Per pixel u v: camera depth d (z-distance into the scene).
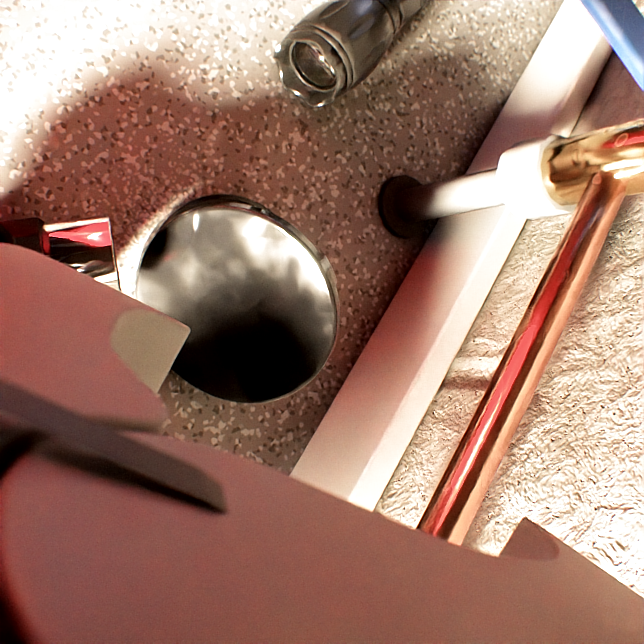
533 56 0.500
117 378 0.069
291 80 0.396
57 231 0.295
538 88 0.469
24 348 0.064
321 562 0.056
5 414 0.052
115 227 0.350
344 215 0.417
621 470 0.284
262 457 0.385
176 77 0.369
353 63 0.377
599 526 0.275
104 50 0.351
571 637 0.066
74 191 0.341
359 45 0.378
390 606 0.055
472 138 0.470
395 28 0.404
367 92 0.430
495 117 0.482
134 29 0.359
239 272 0.321
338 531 0.063
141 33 0.361
